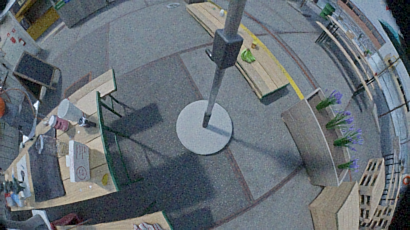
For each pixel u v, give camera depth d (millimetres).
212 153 1200
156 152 1193
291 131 1220
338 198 646
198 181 1115
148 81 1445
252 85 1360
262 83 1284
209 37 1713
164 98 1374
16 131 1040
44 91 1447
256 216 985
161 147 1210
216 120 1226
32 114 438
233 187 1095
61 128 420
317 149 901
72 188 376
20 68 634
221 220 985
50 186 354
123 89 1412
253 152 1203
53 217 753
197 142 1158
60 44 1953
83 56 1661
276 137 1251
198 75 1475
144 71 1494
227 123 1218
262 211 1000
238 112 1335
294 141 1235
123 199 1021
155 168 1144
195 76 1469
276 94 1422
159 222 601
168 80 1449
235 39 286
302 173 1110
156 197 1052
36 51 1915
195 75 1474
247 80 1406
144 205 1018
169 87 1418
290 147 1213
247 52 1260
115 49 1658
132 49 1637
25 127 380
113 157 1157
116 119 1290
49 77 1298
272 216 971
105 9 2338
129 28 1843
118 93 1395
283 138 1247
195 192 1080
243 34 1558
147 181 1099
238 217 991
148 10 2064
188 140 1162
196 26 1809
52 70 1379
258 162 1170
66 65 1624
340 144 747
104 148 451
